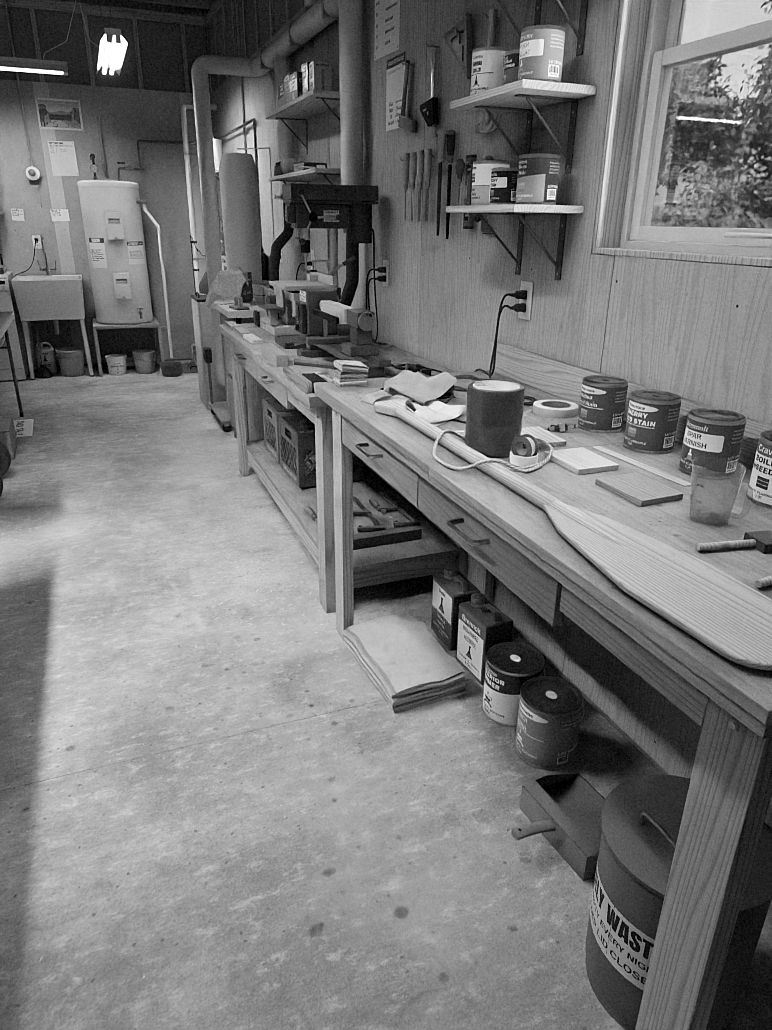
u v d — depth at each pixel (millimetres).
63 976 1394
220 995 1364
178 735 2046
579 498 1334
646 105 1786
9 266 6530
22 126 6195
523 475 1450
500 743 2031
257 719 2115
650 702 1930
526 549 1180
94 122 6377
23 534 3319
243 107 5422
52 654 2415
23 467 4200
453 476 1439
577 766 1949
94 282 6442
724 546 1122
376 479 3549
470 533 1471
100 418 5238
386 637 2379
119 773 1903
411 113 2810
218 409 5165
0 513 3549
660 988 1076
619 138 1811
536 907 1547
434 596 2530
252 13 4934
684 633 899
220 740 2028
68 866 1630
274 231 5081
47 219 6508
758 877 1179
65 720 2101
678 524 1224
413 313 3040
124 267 6364
